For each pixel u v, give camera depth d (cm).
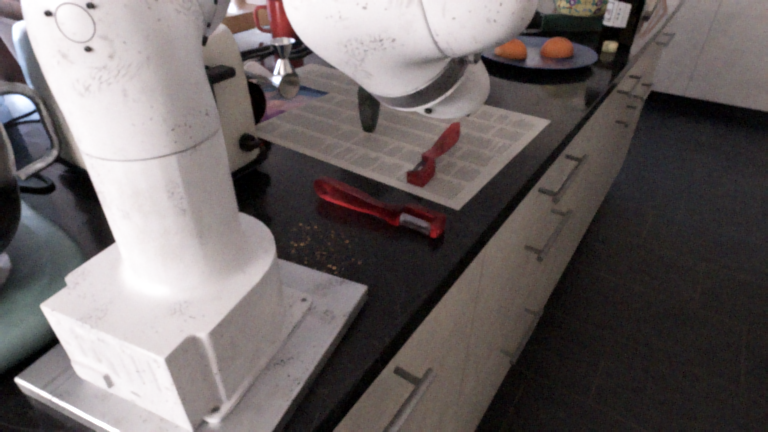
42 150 67.7
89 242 50.0
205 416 31.0
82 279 31.7
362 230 52.1
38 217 48.2
